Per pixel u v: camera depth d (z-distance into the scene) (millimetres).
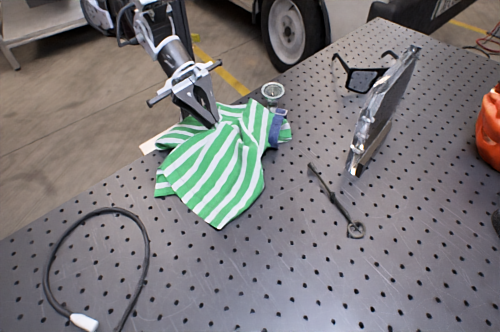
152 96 2070
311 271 365
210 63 526
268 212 427
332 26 1596
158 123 1860
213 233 407
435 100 588
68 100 2084
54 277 375
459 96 593
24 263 390
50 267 384
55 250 398
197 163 470
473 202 422
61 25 2446
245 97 625
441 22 1767
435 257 376
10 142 1800
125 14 490
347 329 320
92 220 431
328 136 531
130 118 1909
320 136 532
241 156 452
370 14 1389
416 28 1539
